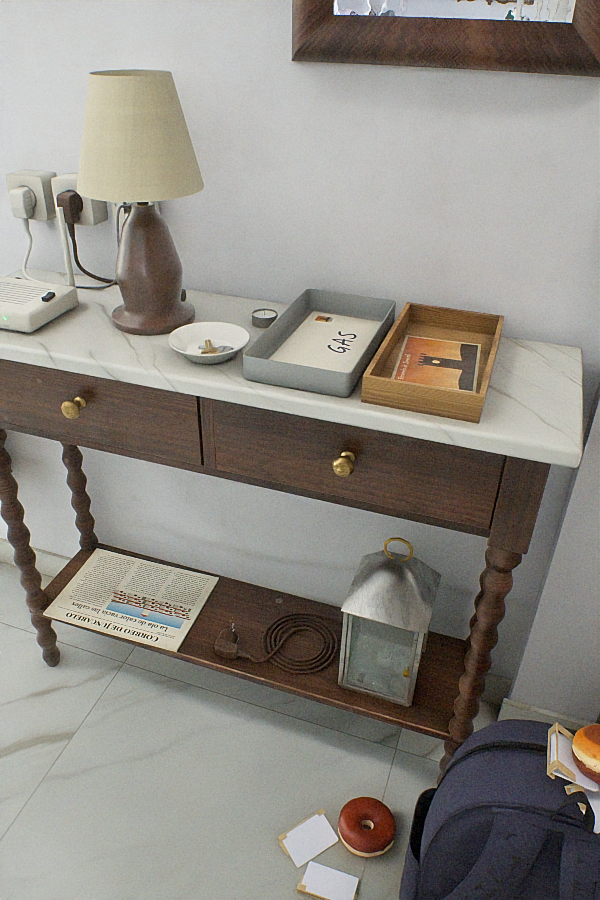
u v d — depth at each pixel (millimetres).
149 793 1241
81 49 1004
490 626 990
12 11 1008
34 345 950
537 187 898
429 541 1262
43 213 1126
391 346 920
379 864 1142
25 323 962
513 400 837
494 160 898
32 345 950
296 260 1066
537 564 1208
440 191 942
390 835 1145
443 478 869
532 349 961
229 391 860
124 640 1323
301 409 838
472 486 861
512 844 808
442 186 937
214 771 1279
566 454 751
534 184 897
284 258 1071
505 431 777
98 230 1156
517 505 858
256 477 973
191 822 1197
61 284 1152
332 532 1330
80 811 1209
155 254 942
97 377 977
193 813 1211
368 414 811
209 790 1248
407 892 1012
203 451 987
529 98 848
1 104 1094
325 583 1409
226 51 939
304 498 1310
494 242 952
